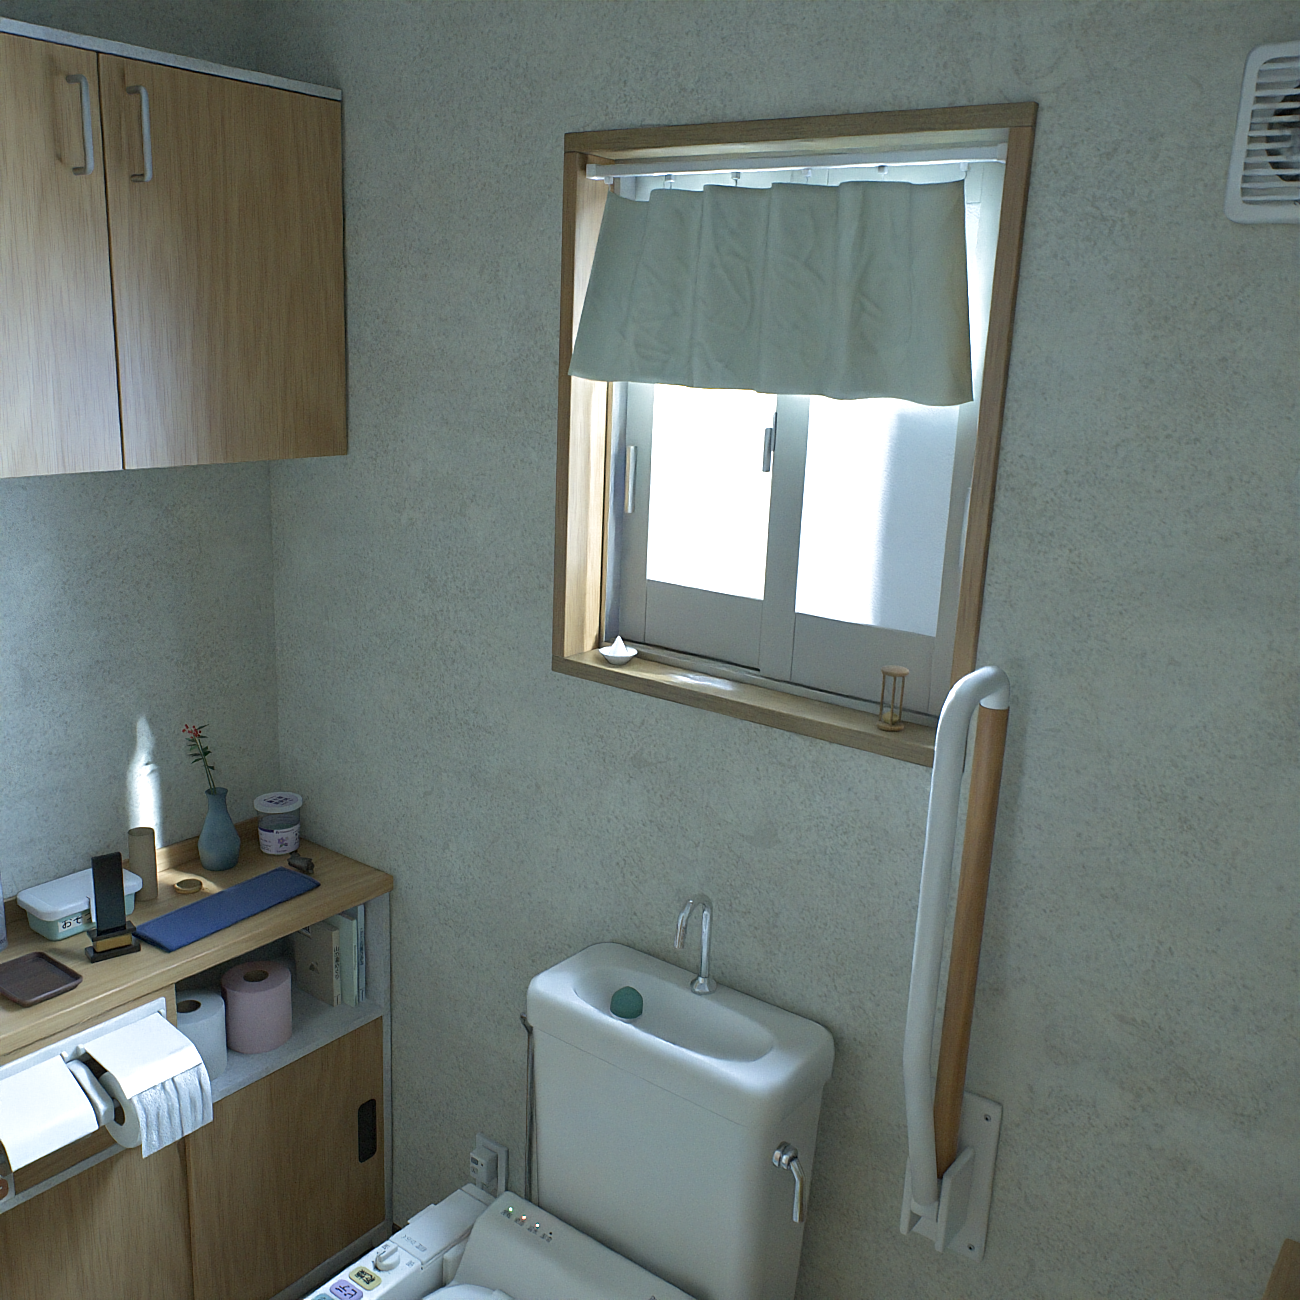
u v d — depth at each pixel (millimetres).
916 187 1406
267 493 2232
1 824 1955
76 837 2061
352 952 2234
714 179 1702
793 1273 1735
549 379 1804
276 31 2017
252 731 2302
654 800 1826
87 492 1966
